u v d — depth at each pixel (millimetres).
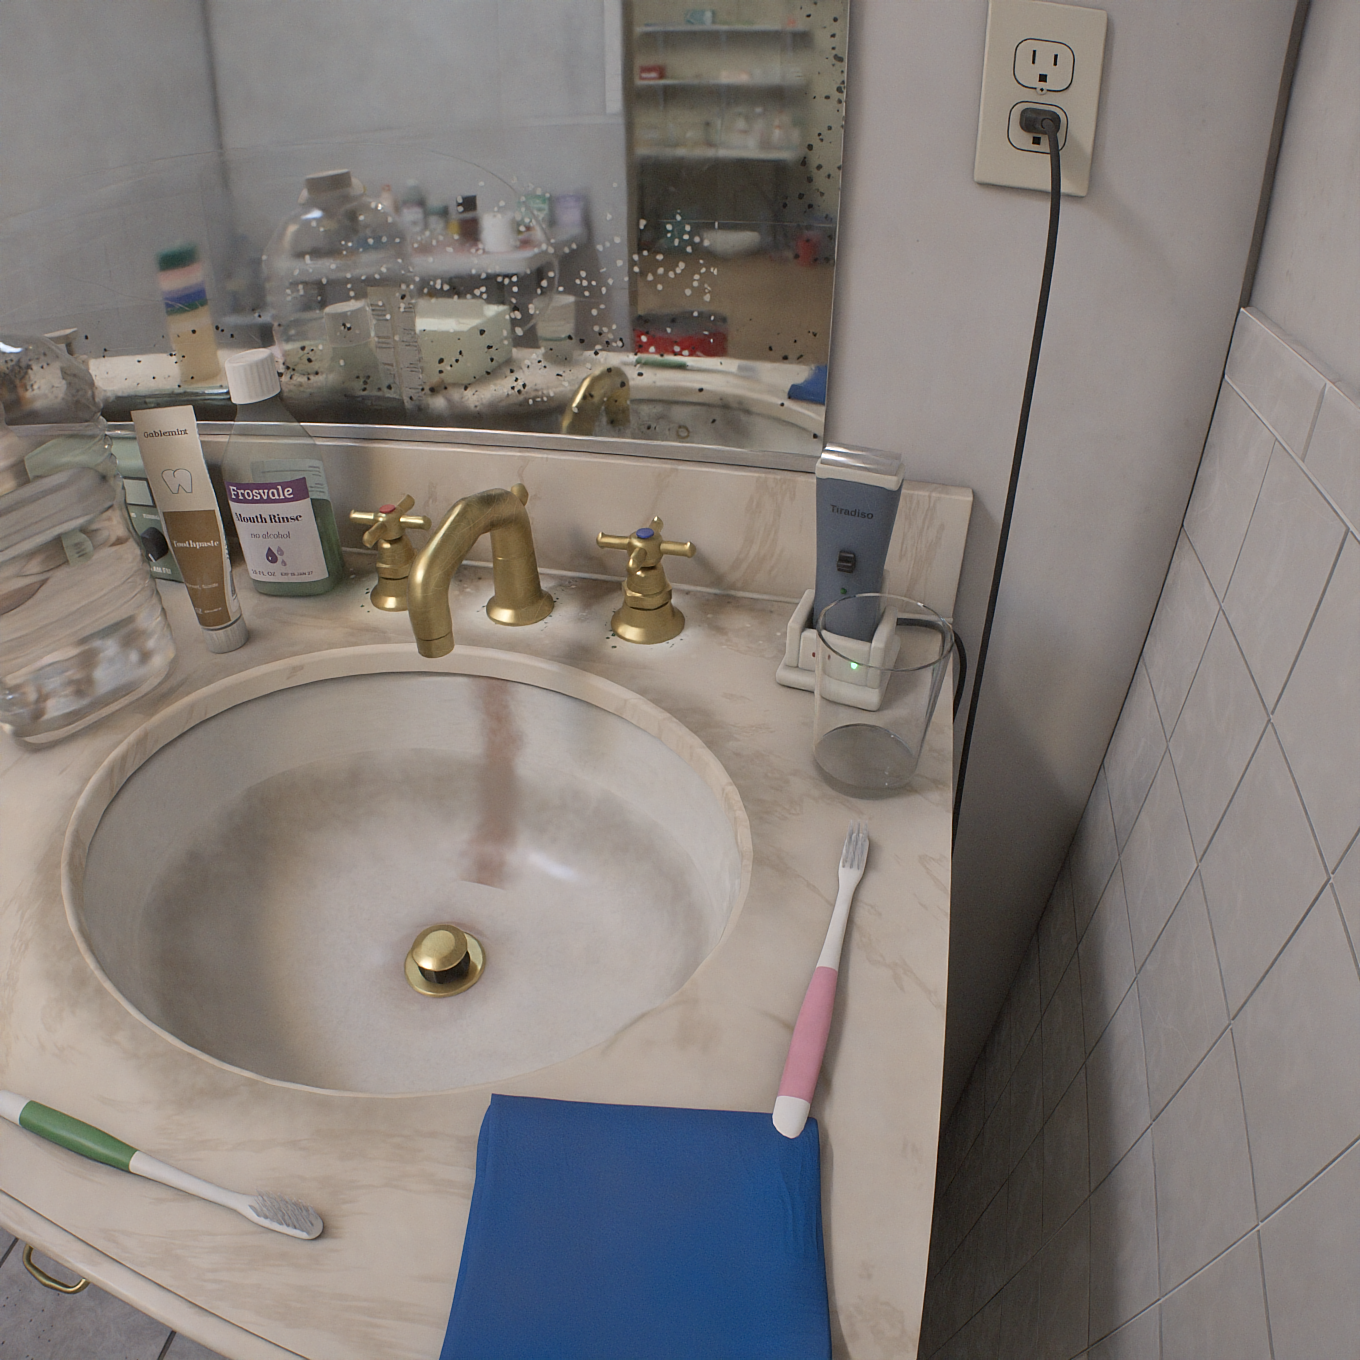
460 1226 312
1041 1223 610
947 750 537
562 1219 311
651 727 578
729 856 533
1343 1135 265
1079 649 658
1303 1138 293
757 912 441
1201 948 446
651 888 616
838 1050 378
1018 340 537
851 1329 280
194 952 562
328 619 656
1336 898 316
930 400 575
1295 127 400
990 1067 927
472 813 680
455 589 688
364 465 686
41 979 387
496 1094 348
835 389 587
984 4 420
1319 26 363
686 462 632
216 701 593
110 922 492
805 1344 270
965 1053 1003
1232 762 448
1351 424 340
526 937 626
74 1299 884
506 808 674
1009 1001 904
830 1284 295
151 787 565
